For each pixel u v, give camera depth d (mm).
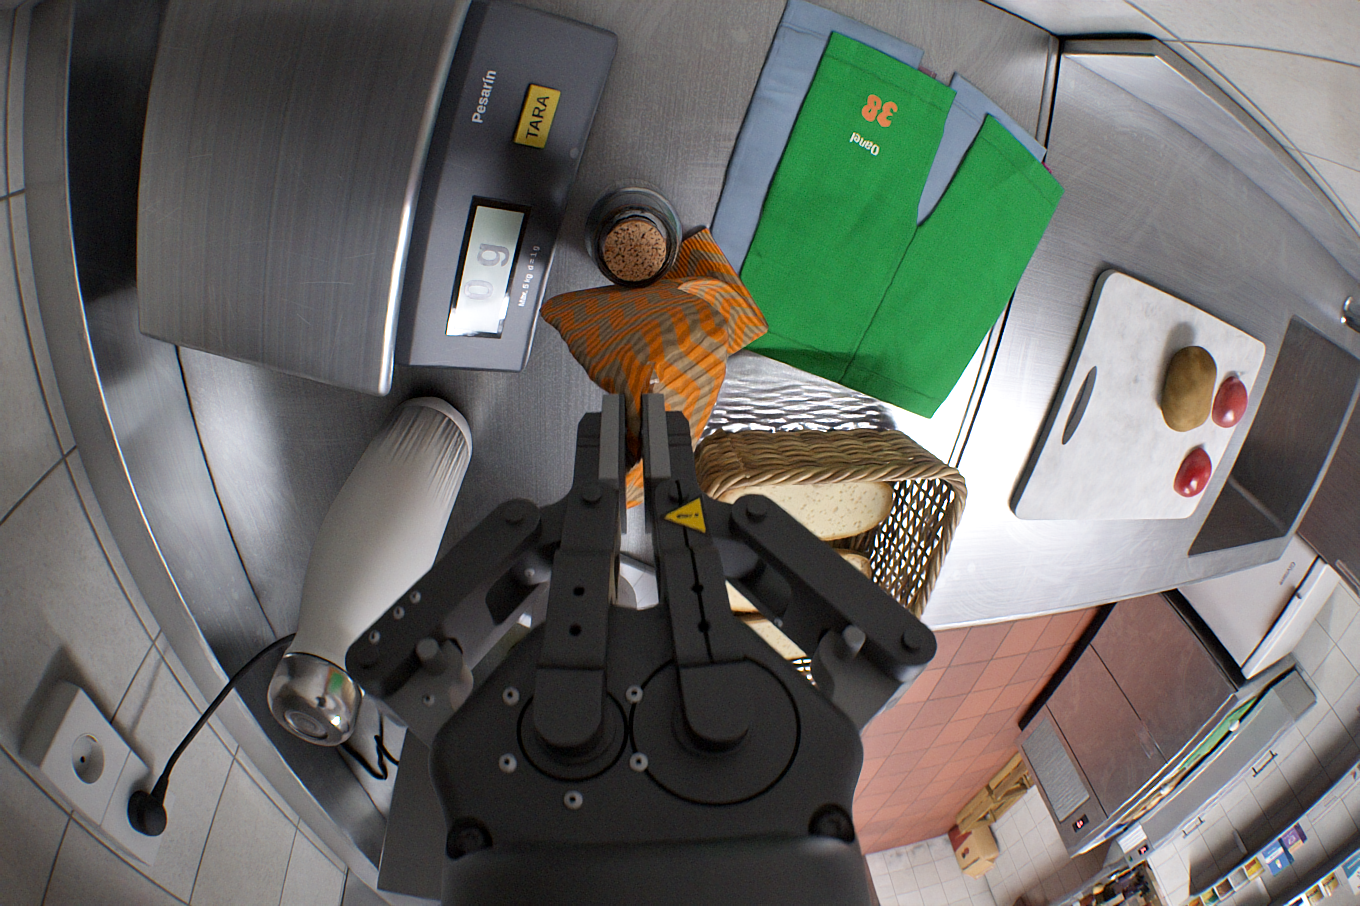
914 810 3092
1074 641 2307
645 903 54
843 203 353
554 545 134
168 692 359
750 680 105
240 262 249
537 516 132
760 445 402
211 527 401
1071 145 343
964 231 368
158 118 193
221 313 260
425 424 353
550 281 366
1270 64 149
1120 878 5129
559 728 88
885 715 2316
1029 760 2402
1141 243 387
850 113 322
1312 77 125
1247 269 407
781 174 340
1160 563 629
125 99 209
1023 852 2899
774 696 103
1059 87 319
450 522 453
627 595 470
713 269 366
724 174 343
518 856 61
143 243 227
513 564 134
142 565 325
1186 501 555
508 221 303
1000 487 502
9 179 149
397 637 105
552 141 289
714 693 94
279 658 509
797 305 387
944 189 354
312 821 564
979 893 3076
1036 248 385
